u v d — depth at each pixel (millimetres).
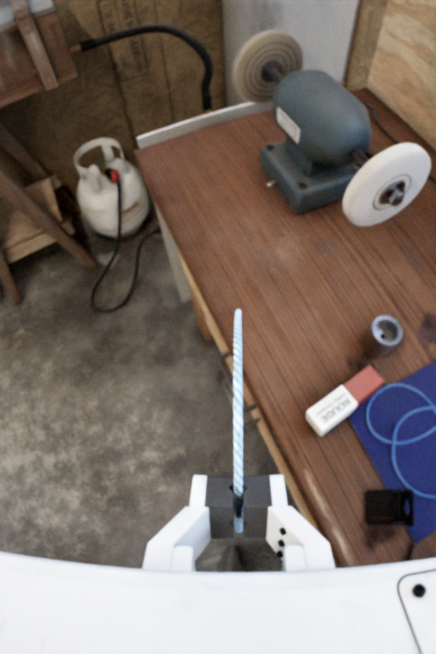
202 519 118
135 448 1417
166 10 1243
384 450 519
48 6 806
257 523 124
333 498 501
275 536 120
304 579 86
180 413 1465
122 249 1773
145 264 1733
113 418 1464
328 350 586
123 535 1291
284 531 112
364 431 532
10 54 864
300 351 587
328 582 85
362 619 75
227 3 1252
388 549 469
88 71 1339
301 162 639
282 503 121
